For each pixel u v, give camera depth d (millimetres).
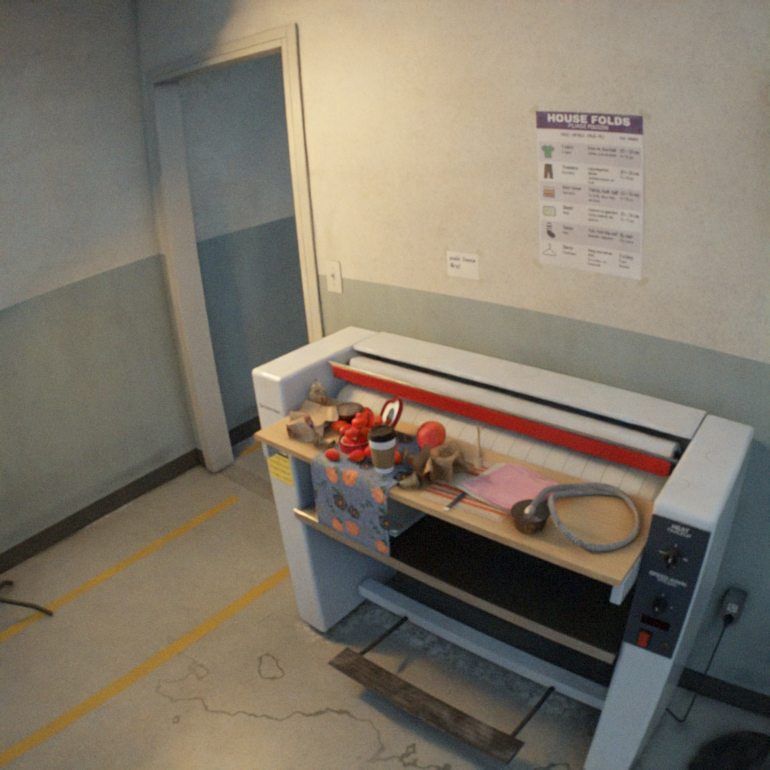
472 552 1737
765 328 1319
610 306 1585
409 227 1912
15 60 2015
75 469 2831
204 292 3218
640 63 1256
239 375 3548
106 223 2658
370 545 1565
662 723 1736
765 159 1160
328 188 2061
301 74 1931
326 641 2239
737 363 1402
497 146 1608
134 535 2864
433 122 1701
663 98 1261
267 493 3162
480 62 1525
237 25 2019
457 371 1746
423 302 1993
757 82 1090
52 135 2297
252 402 3673
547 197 1577
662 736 1688
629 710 1382
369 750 1782
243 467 3401
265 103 3165
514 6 1385
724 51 1107
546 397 1585
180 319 2992
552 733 1779
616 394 1559
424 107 1698
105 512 3016
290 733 1850
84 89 2339
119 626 2297
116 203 2669
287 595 2477
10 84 2043
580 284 1618
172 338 3131
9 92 2054
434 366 1792
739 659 1670
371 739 1822
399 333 2110
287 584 2539
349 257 2123
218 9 2045
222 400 3492
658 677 1285
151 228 2861
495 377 1694
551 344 1750
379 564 2387
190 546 2785
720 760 1518
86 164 2481
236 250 3309
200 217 3069
